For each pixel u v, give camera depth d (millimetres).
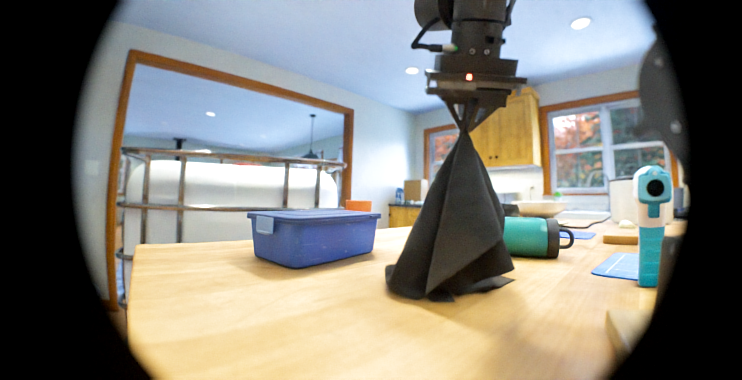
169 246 469
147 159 999
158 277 294
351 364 163
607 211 2356
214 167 1163
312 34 2295
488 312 247
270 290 292
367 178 3715
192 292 263
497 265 284
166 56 2164
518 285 325
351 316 237
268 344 180
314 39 2374
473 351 179
